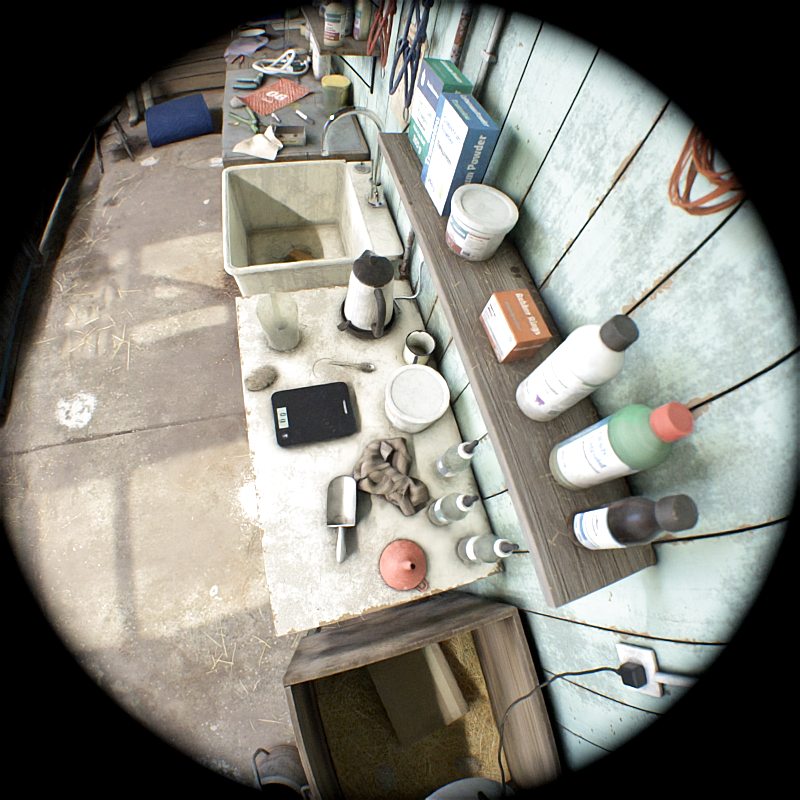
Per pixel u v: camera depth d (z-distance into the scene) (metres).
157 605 1.403
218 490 1.639
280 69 1.611
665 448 0.338
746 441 0.324
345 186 1.464
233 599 1.467
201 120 2.542
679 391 0.397
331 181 1.472
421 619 0.983
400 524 0.935
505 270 0.624
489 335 0.552
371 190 1.268
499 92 0.592
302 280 1.243
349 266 1.234
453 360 1.032
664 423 0.319
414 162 0.718
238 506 1.626
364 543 0.903
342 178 1.464
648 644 0.478
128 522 1.514
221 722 1.260
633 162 0.387
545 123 0.510
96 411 1.685
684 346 0.381
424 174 0.677
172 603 1.417
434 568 0.904
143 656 1.308
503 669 0.929
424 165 0.667
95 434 1.642
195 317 1.983
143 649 1.320
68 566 1.386
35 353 1.743
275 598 0.821
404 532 0.929
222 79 2.923
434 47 0.764
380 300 0.962
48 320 1.833
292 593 0.832
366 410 1.050
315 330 1.133
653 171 0.365
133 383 1.775
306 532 0.893
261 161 1.372
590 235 0.483
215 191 2.415
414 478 0.988
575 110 0.447
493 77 0.594
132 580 1.423
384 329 1.153
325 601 0.836
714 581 0.370
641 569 0.445
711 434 0.364
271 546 0.867
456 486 0.999
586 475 0.423
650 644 0.474
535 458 0.487
